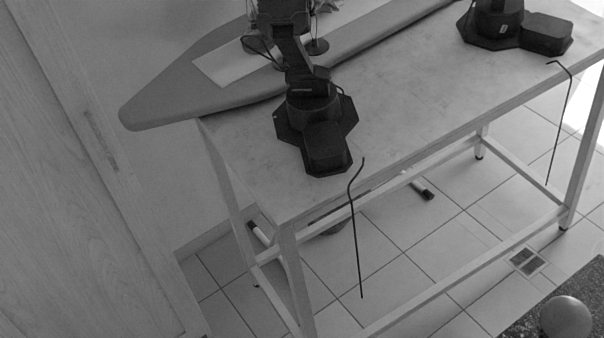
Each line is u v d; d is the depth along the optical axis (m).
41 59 1.163
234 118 1.555
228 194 1.822
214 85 1.594
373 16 1.717
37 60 1.160
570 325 0.941
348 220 2.336
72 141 1.313
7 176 1.269
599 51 1.565
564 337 0.948
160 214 2.112
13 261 1.399
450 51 1.632
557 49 1.556
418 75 1.581
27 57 1.154
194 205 2.185
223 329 2.099
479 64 1.581
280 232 1.322
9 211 1.319
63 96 1.233
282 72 1.596
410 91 1.543
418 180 2.444
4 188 1.281
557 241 2.174
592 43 1.583
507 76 1.536
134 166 1.927
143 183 1.988
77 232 1.461
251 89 1.564
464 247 2.204
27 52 1.148
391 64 1.625
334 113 1.455
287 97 1.458
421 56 1.632
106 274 1.596
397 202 2.381
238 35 1.735
